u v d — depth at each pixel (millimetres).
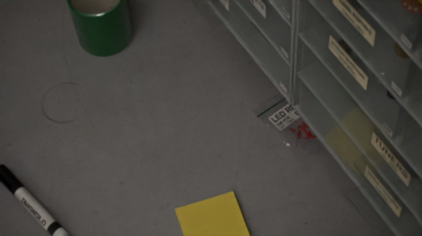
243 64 1228
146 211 1113
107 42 1217
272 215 1101
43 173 1151
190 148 1160
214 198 1109
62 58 1251
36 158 1164
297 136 1158
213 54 1240
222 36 1257
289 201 1110
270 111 1184
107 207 1119
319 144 1153
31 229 1108
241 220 1091
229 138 1165
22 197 1114
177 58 1240
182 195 1123
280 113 1172
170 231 1097
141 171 1145
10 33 1282
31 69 1244
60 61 1249
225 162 1146
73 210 1119
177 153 1157
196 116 1186
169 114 1190
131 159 1156
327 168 1133
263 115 1181
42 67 1245
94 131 1182
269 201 1112
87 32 1200
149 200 1122
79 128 1186
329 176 1126
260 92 1202
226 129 1173
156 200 1121
